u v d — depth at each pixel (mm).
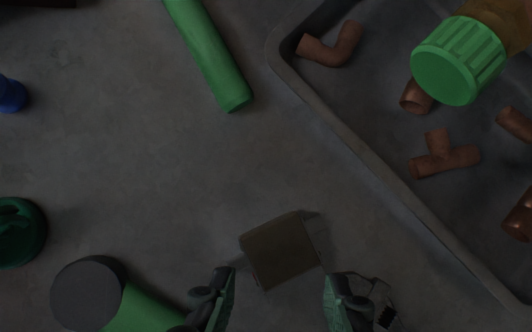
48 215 322
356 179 344
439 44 102
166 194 330
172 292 323
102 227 324
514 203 349
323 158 344
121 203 327
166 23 344
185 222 329
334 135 346
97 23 339
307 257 305
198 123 338
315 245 336
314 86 345
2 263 300
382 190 345
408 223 344
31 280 316
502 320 342
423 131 349
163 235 327
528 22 103
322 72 347
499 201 348
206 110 340
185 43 344
